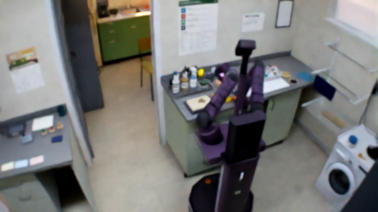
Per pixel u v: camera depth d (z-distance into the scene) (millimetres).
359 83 2399
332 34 2582
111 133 3337
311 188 2649
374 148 2058
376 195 1059
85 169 2628
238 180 1815
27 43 1838
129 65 4838
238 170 1741
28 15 1719
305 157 3038
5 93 1945
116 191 2610
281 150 3146
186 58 2669
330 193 2421
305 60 3104
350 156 2101
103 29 4392
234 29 2724
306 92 3229
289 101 2782
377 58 2101
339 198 2298
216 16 2538
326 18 2604
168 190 2661
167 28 2389
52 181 2296
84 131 2710
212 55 2790
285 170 2882
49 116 2207
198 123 1734
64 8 2741
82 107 3388
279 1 2749
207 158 1741
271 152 3121
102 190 2604
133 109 3760
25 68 1938
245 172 1782
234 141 1577
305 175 2807
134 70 4683
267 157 3054
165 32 2403
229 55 2891
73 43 3045
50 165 1764
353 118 2574
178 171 2876
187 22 2441
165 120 2946
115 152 3069
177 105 2349
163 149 3144
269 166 2939
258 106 1817
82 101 3553
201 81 2567
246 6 2621
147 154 3068
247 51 1423
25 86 2020
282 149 3159
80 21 2934
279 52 3194
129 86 4251
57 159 1817
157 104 2854
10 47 1770
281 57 3215
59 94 2239
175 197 2591
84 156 2760
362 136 2252
